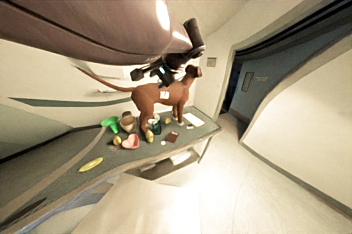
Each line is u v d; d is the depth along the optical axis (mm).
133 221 317
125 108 1834
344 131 882
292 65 1553
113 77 1334
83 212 755
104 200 357
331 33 1427
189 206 345
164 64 164
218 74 1848
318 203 1051
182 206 343
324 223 946
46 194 326
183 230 308
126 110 1877
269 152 1206
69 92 1231
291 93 950
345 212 1052
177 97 607
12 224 300
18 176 1021
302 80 910
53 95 1215
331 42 1447
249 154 1427
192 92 2799
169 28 54
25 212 306
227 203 806
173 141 611
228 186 929
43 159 1125
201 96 2613
